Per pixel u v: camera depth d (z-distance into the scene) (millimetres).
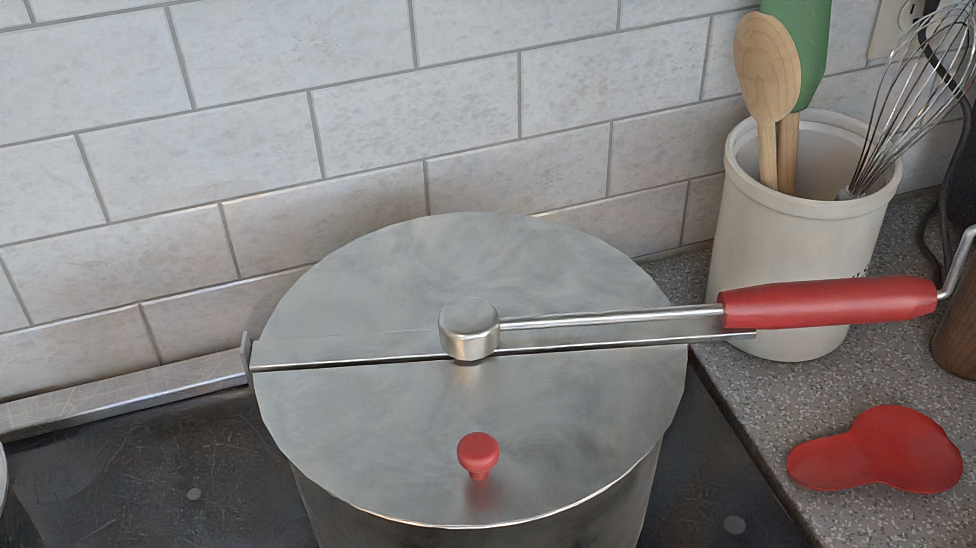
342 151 695
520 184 766
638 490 554
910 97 839
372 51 652
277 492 680
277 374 560
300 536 652
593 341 568
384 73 666
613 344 569
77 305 710
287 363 563
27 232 659
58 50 587
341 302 606
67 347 731
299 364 563
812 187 779
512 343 569
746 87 616
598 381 549
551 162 762
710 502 663
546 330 576
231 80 634
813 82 725
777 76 589
